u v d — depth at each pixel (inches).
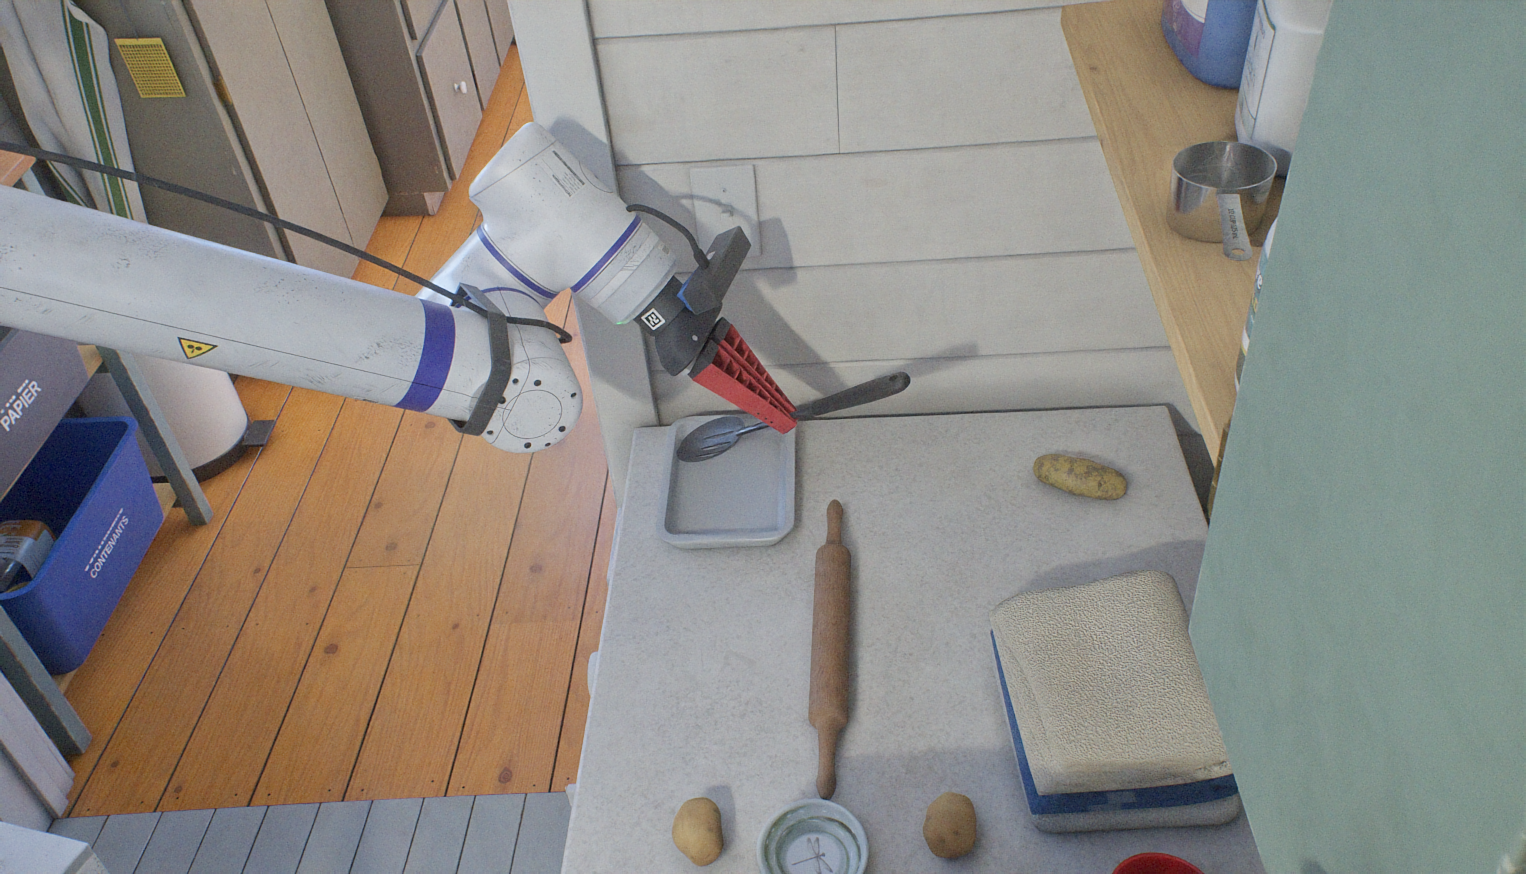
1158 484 56.98
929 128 53.39
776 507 57.43
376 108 143.28
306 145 127.09
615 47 51.54
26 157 92.19
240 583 108.12
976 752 47.16
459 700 96.86
